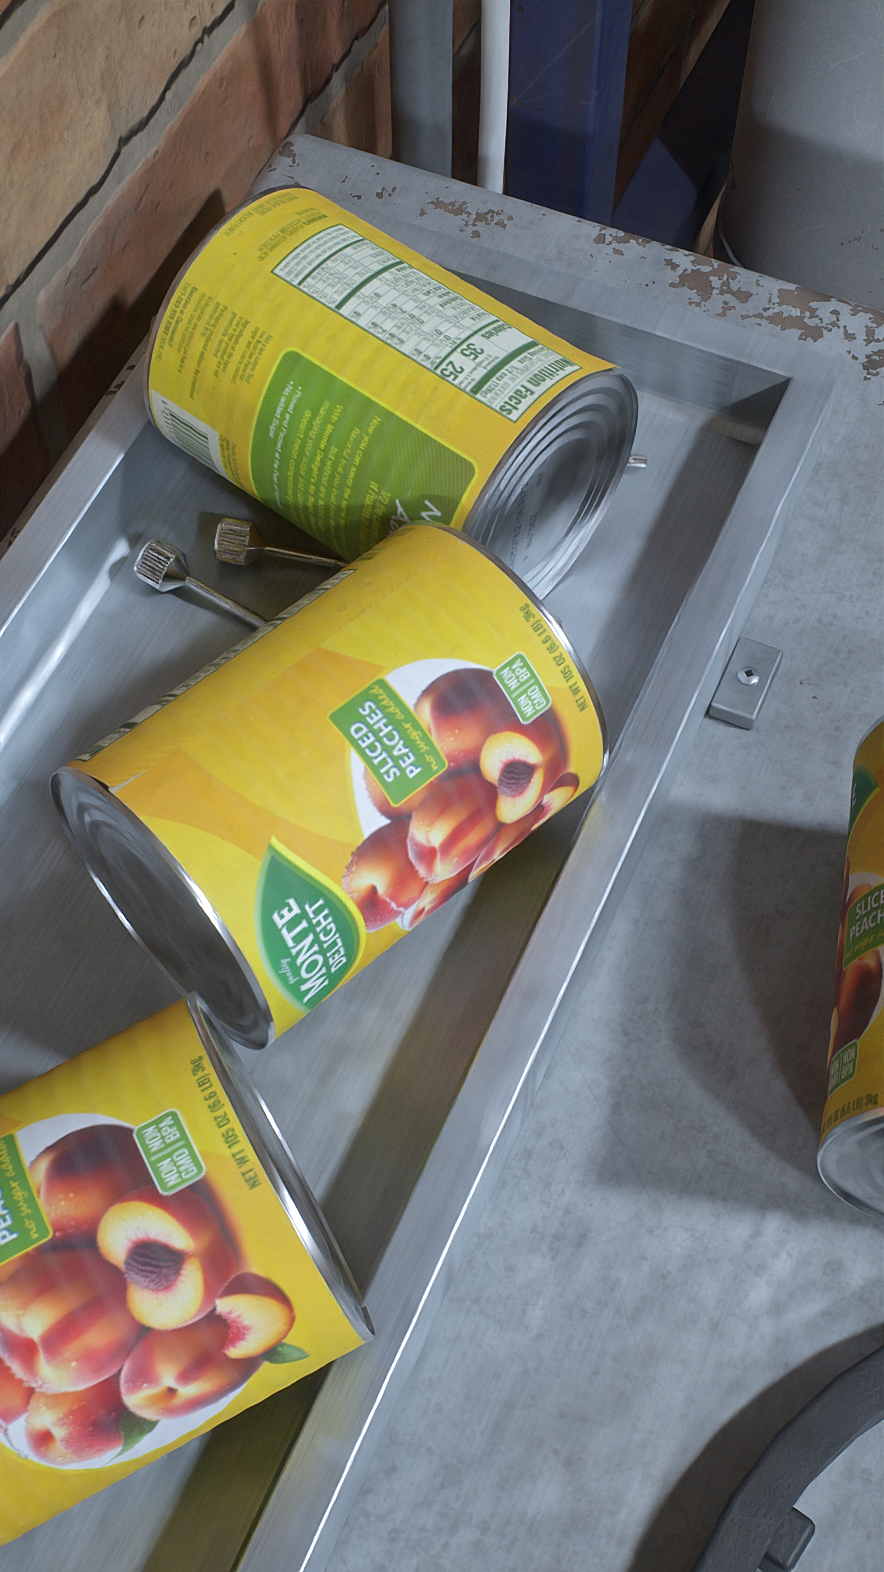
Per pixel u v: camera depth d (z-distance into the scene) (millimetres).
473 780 434
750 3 1062
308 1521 386
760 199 929
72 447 572
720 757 518
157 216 638
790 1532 404
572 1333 440
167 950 458
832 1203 455
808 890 498
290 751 419
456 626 436
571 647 442
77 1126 367
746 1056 474
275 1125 432
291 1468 391
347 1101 459
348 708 425
